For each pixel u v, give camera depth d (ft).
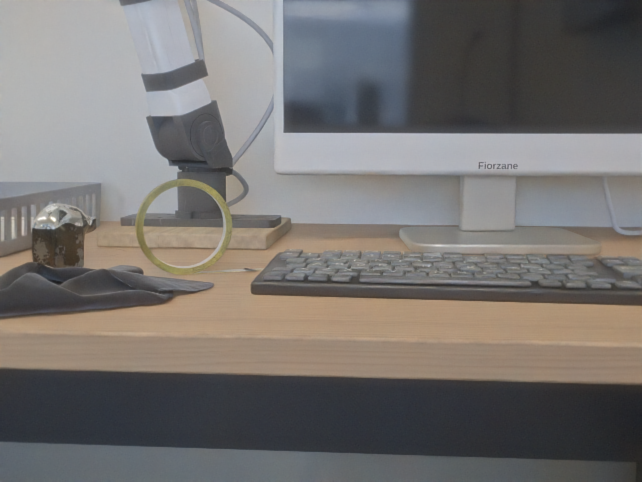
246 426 3.775
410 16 2.925
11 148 3.913
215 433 3.791
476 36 2.935
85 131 3.874
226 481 4.073
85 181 3.909
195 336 1.649
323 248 2.953
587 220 3.756
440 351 1.614
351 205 3.829
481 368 1.613
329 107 2.972
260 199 3.857
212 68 3.787
